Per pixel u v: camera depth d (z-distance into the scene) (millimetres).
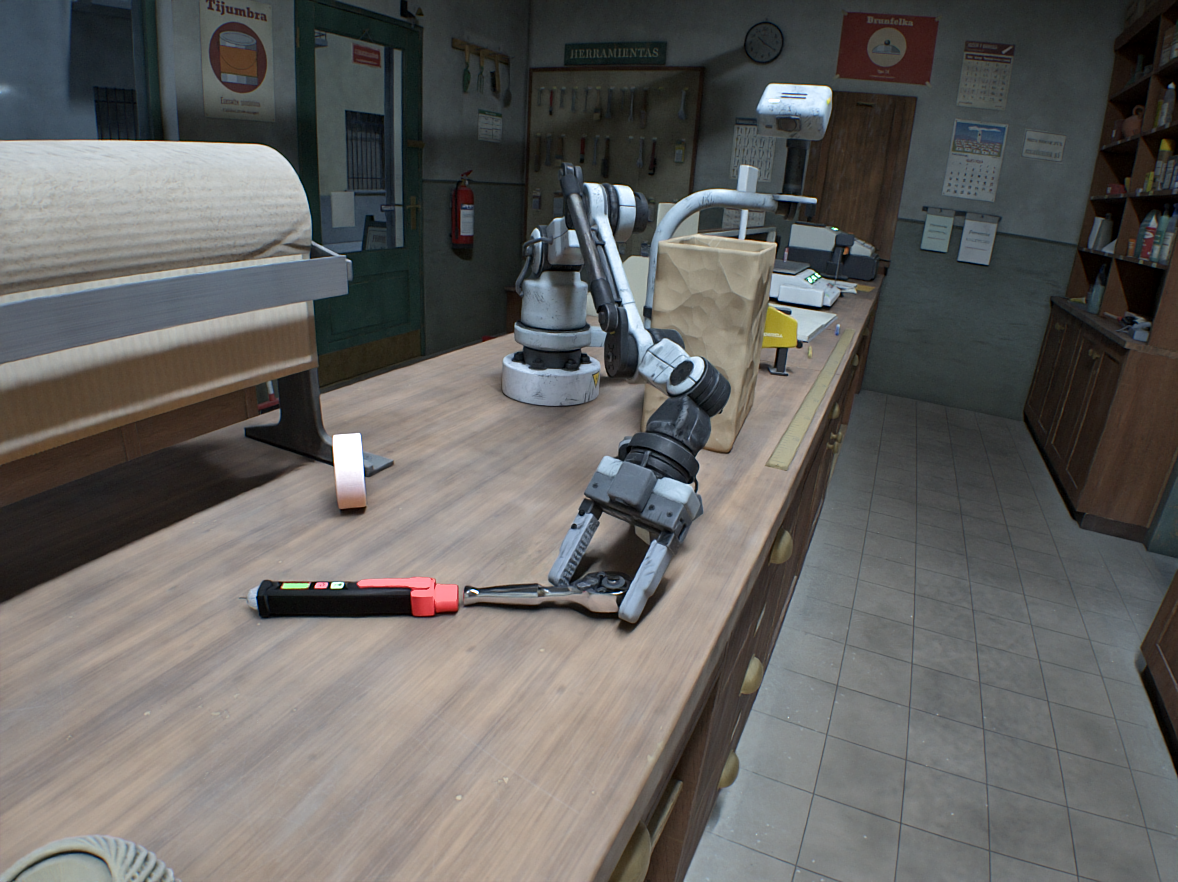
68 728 326
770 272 855
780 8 3940
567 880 281
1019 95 3506
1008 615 2032
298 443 692
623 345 572
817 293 1817
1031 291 3831
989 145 3674
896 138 3823
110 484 600
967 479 3107
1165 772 1378
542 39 4701
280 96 3014
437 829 301
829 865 1200
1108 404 2499
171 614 431
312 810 303
